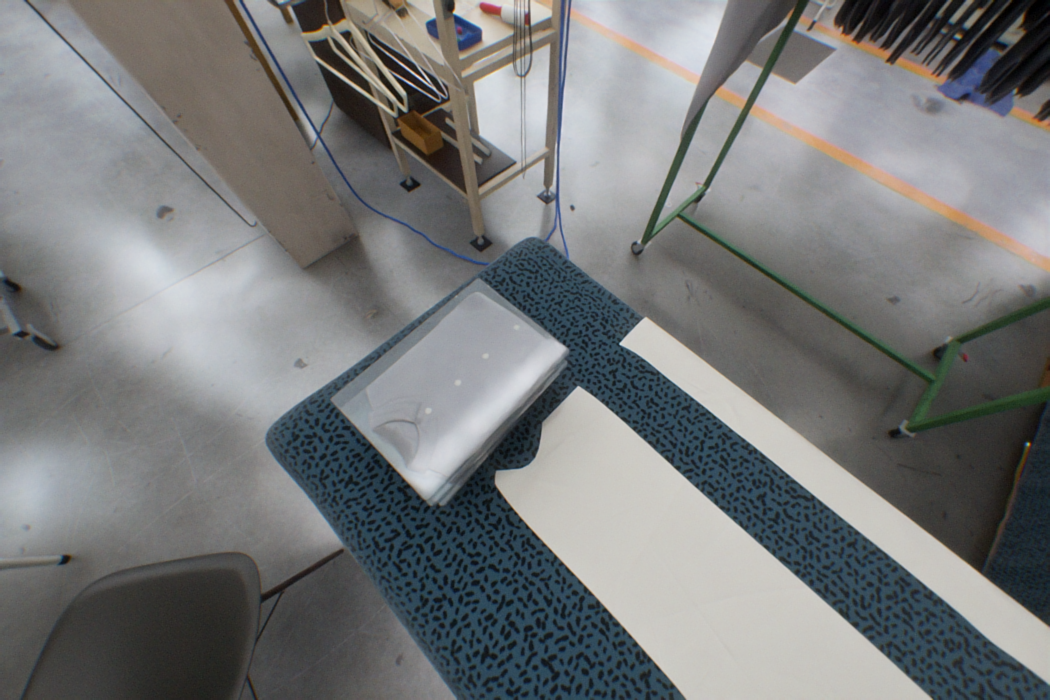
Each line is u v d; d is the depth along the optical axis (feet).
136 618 2.740
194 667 2.652
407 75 6.336
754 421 2.297
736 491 2.152
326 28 2.931
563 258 2.813
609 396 2.374
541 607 1.862
